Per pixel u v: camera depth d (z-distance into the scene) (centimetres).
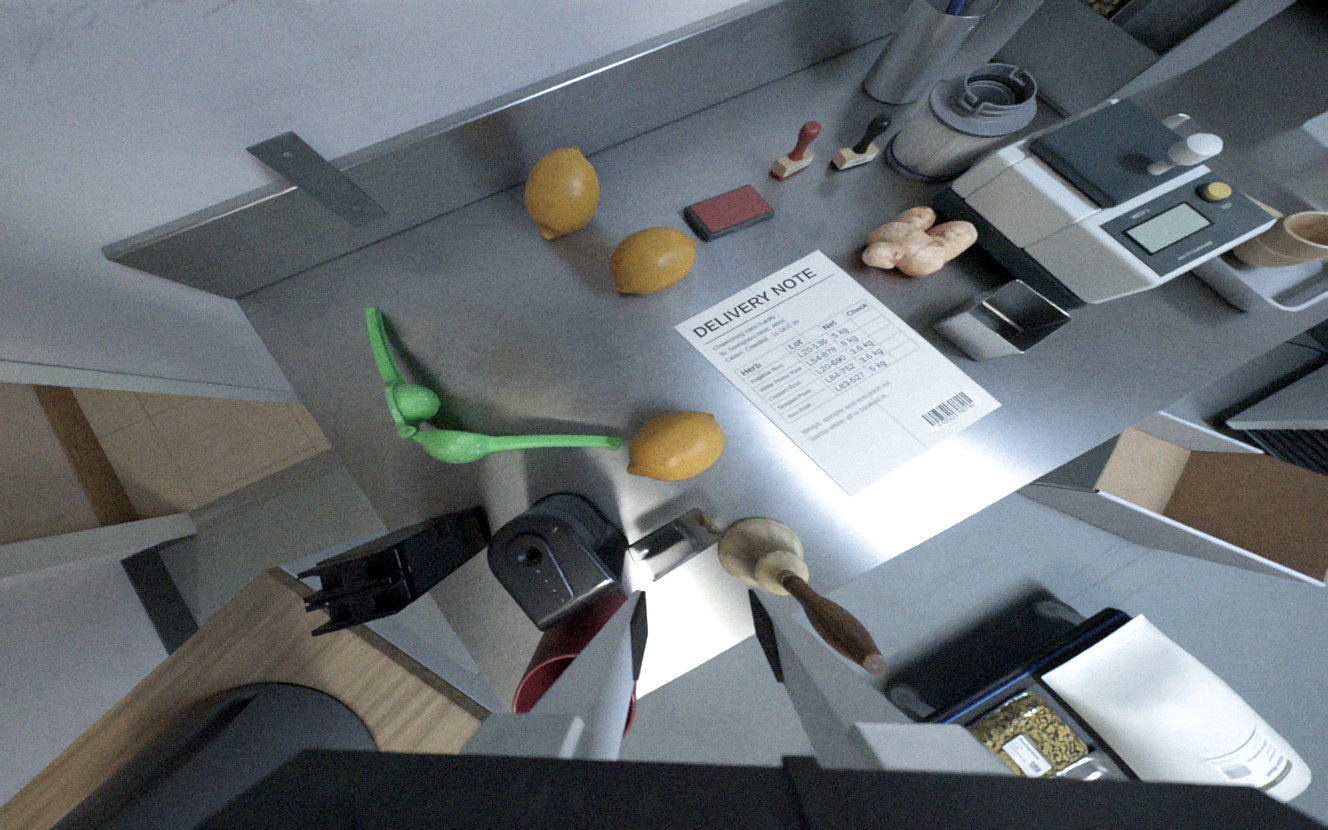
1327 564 84.2
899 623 108.2
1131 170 29.1
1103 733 82.4
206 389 50.2
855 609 109.0
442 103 30.0
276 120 26.1
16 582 85.0
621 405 34.9
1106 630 90.9
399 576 21.0
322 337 36.3
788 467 33.8
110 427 119.9
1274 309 34.5
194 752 28.5
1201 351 36.0
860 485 33.3
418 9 24.0
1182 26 41.9
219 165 27.1
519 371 35.6
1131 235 29.2
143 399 121.8
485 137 32.9
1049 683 85.7
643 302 37.0
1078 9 36.0
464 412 34.8
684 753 101.8
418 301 37.1
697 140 40.9
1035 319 34.4
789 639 9.0
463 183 36.4
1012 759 81.5
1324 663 106.1
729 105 41.8
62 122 21.6
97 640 91.6
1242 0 29.6
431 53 26.5
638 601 12.6
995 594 109.8
